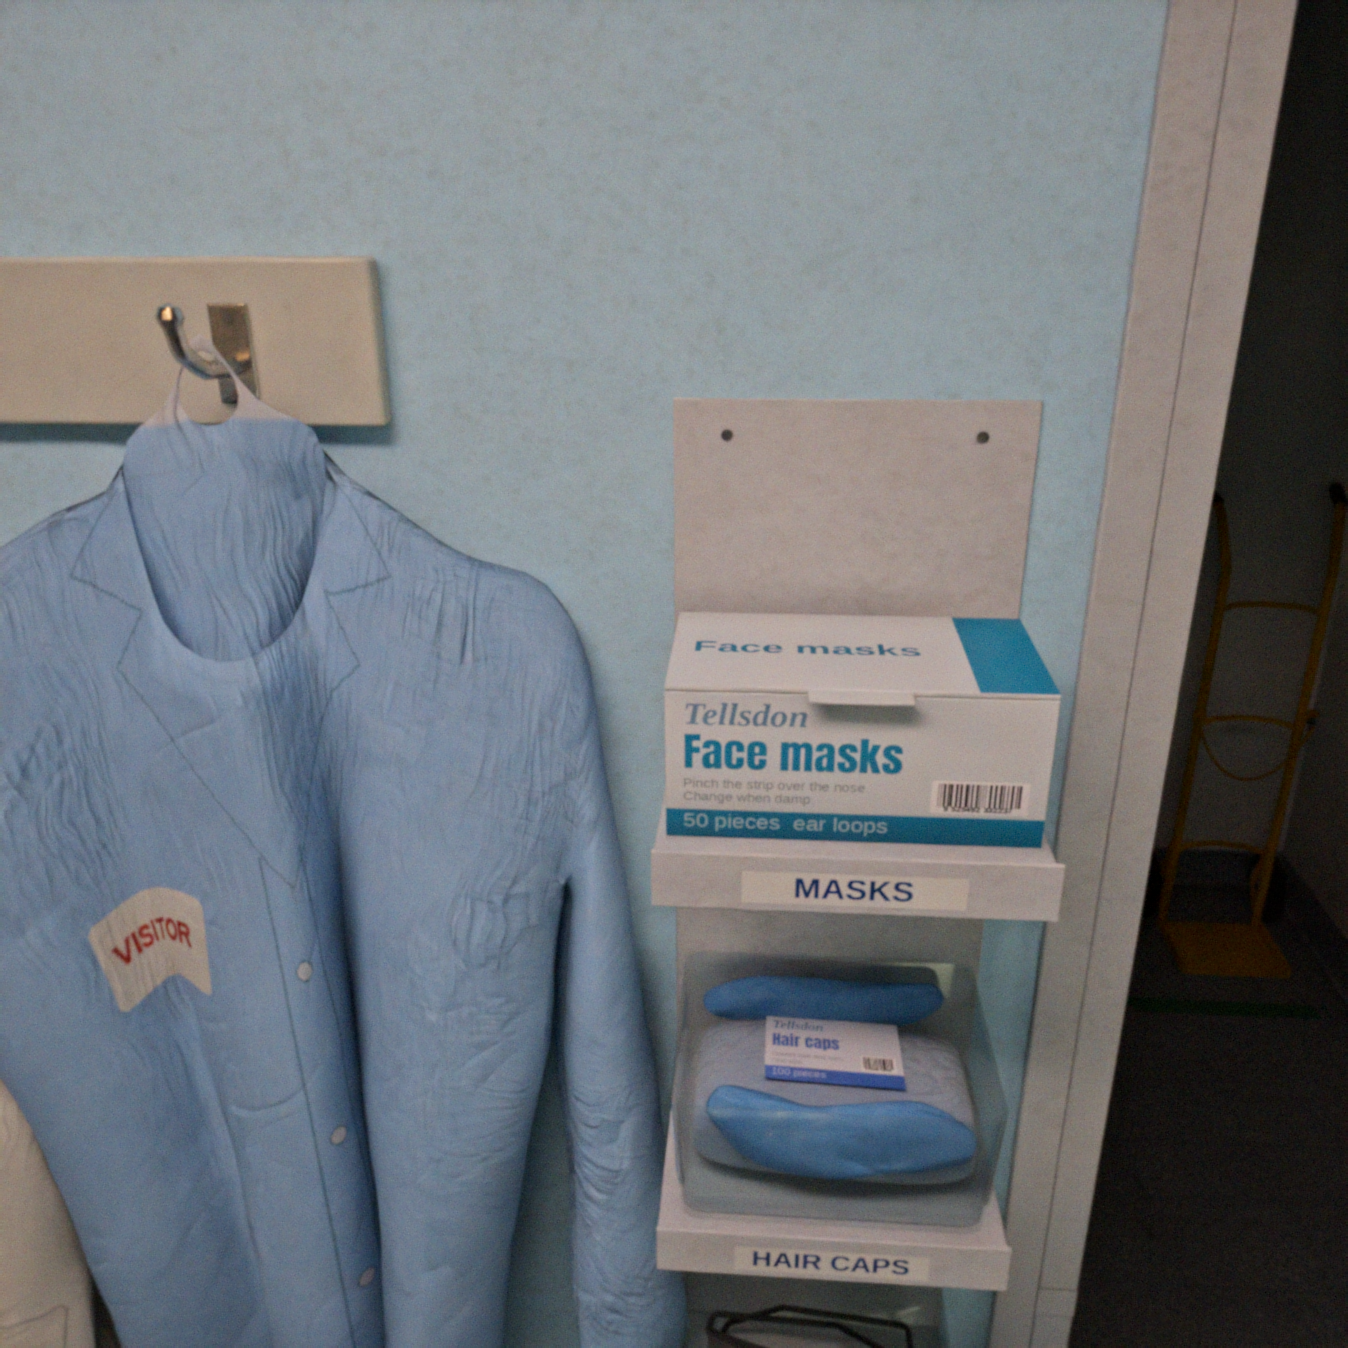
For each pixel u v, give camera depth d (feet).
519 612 2.260
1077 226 2.030
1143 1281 6.930
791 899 1.959
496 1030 2.346
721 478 2.235
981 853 1.983
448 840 2.246
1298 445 9.192
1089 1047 2.634
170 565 2.169
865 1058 2.407
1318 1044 8.771
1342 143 8.383
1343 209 8.542
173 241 2.158
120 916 2.430
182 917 2.418
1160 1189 7.548
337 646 2.253
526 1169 2.947
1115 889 2.477
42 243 2.178
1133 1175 7.654
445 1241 2.435
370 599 2.198
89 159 2.115
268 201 2.119
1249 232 1.982
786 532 2.265
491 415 2.234
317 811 2.329
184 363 1.981
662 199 2.065
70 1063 2.395
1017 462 2.180
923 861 1.915
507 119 2.036
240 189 2.115
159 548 2.163
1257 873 10.035
